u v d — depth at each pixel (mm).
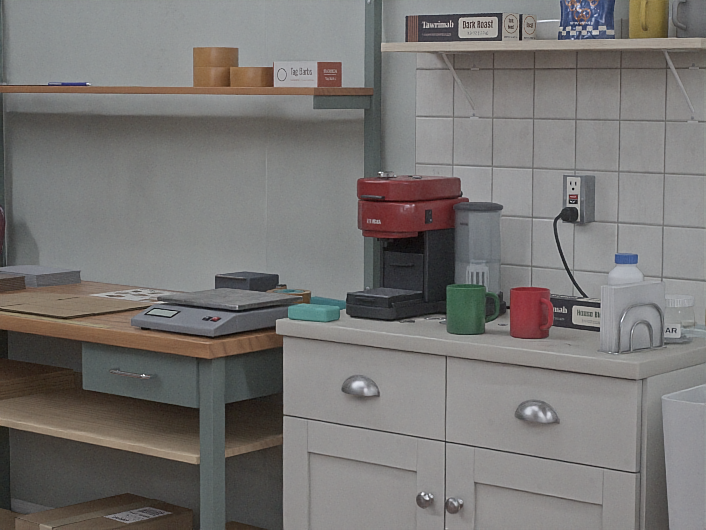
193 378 3754
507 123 3913
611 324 3270
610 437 3243
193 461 3772
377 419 3602
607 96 3741
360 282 4233
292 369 3743
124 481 4836
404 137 4111
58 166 4909
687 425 3010
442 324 3677
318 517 3739
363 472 3648
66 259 4918
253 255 4454
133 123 4699
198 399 3760
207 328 3721
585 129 3783
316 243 4314
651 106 3675
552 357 3294
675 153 3647
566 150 3818
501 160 3931
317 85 4014
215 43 4480
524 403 3359
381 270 3876
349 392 3609
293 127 4332
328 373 3678
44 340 5007
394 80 4116
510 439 3390
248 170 4441
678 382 3297
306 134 4306
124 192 4743
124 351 3888
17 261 5057
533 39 3791
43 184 4956
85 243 4862
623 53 3708
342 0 4199
